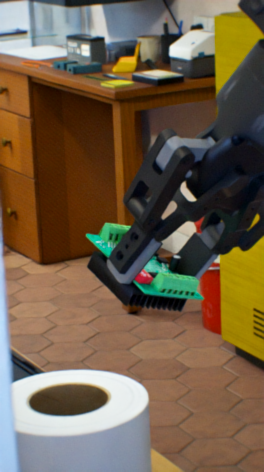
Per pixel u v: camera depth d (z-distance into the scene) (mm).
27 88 4478
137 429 1184
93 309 4188
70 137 4600
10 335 3985
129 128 3949
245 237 843
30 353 3835
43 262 4693
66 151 4605
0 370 123
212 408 3388
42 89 4502
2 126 4737
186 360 3724
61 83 4179
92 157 4664
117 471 1171
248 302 3564
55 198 4627
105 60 4400
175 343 3860
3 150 4769
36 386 1251
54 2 4291
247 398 3445
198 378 3590
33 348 3868
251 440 3191
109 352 3810
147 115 4769
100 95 4027
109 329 4001
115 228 846
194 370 3648
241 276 3572
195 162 780
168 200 762
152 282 805
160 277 800
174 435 3237
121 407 1194
